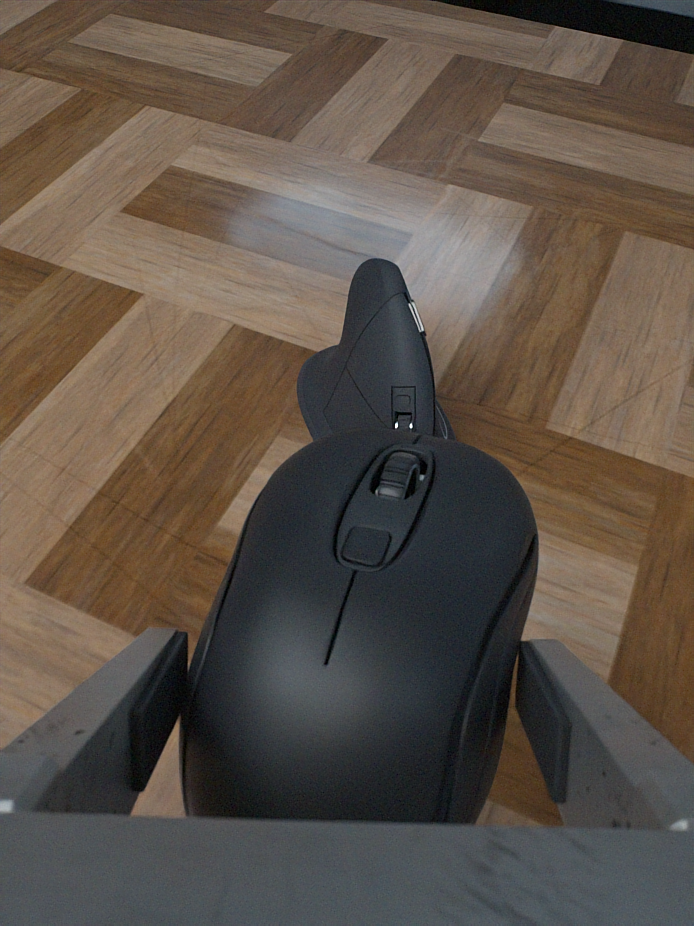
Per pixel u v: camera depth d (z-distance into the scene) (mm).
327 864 65
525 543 152
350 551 138
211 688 132
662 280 413
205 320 390
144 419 349
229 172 470
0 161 476
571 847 68
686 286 410
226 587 145
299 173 471
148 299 399
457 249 427
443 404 357
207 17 602
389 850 67
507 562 144
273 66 554
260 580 138
